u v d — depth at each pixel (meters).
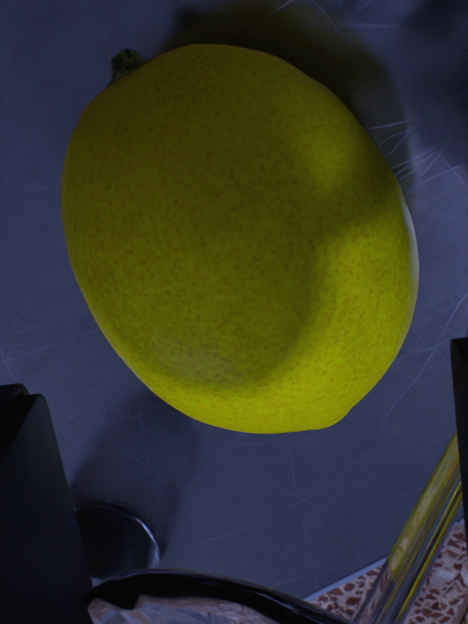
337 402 0.201
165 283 0.182
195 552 0.306
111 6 0.230
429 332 0.255
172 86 0.185
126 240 0.183
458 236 0.241
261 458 0.284
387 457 0.276
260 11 0.224
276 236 0.177
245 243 0.177
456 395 0.094
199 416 0.206
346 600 1.441
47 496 0.094
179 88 0.184
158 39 0.231
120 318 0.192
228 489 0.292
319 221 0.180
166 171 0.178
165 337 0.189
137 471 0.295
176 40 0.231
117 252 0.185
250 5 0.224
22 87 0.243
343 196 0.182
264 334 0.183
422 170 0.234
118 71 0.202
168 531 0.304
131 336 0.194
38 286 0.270
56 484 0.097
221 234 0.176
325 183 0.180
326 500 0.287
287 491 0.288
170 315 0.185
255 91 0.182
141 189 0.180
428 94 0.226
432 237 0.242
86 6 0.231
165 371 0.195
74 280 0.267
